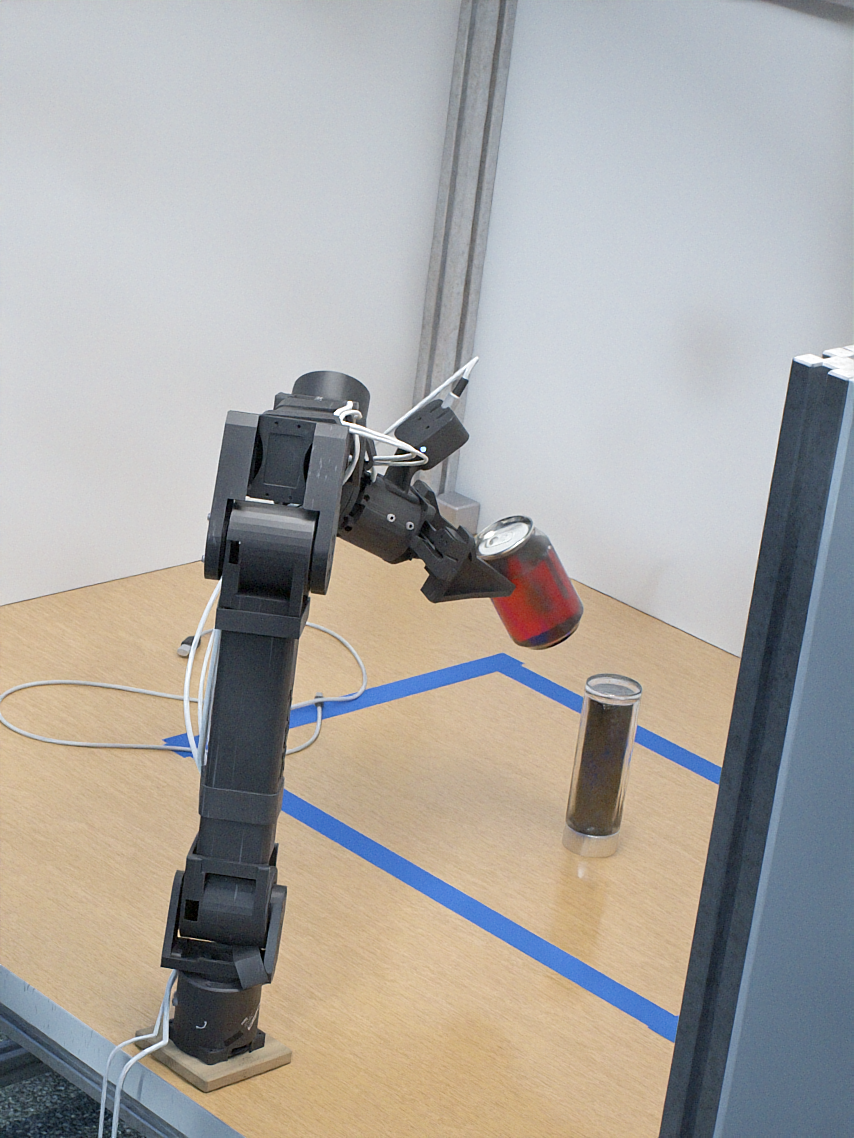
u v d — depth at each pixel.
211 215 3.057
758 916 1.818
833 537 1.723
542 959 2.513
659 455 3.133
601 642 3.114
